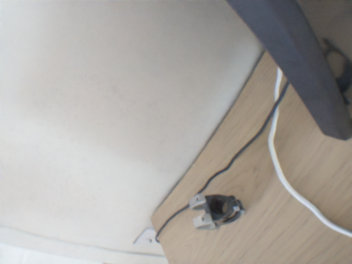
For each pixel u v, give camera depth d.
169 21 0.273
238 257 0.195
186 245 0.270
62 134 0.292
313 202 0.158
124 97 0.296
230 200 0.213
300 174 0.182
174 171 0.374
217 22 0.291
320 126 0.132
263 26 0.079
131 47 0.273
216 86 0.331
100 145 0.314
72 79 0.269
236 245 0.205
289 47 0.080
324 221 0.139
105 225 0.383
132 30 0.265
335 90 0.094
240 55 0.322
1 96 0.251
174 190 0.369
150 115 0.317
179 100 0.321
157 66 0.292
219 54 0.311
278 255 0.161
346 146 0.153
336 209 0.138
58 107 0.277
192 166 0.360
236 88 0.344
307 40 0.075
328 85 0.090
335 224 0.132
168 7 0.265
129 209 0.381
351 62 0.089
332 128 0.121
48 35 0.241
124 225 0.397
